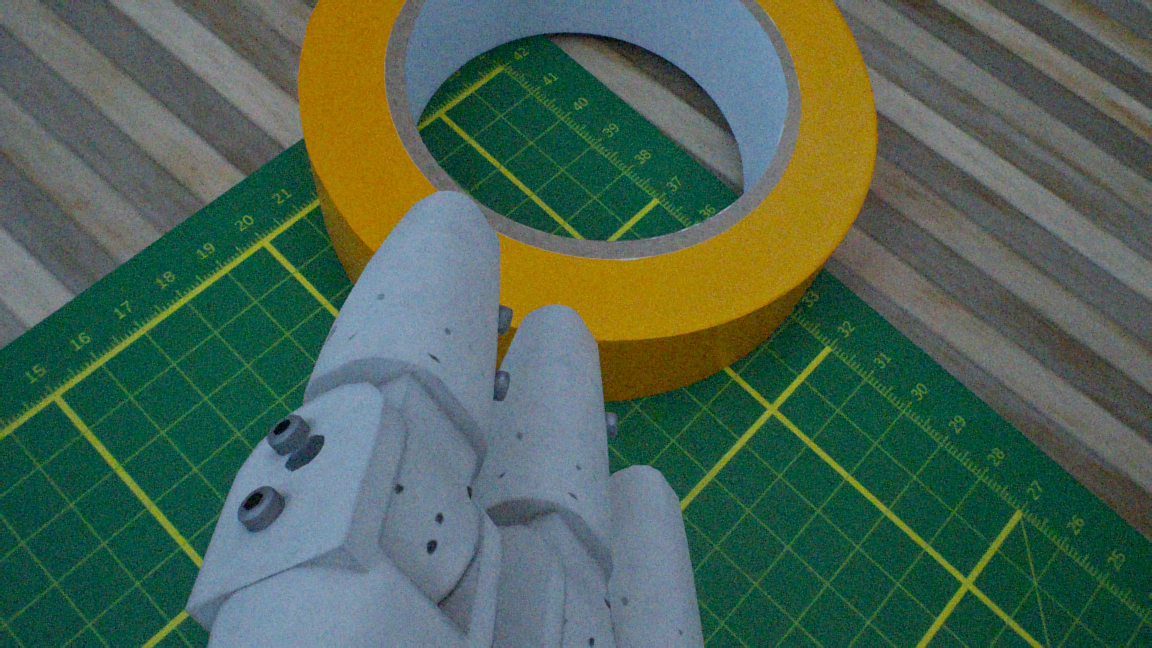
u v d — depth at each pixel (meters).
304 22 0.232
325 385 0.068
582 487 0.083
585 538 0.082
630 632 0.089
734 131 0.226
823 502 0.191
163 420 0.184
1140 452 0.206
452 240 0.082
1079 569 0.190
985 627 0.183
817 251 0.180
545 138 0.221
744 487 0.190
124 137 0.213
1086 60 0.254
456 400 0.068
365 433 0.058
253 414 0.186
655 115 0.231
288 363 0.191
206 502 0.178
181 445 0.182
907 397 0.202
